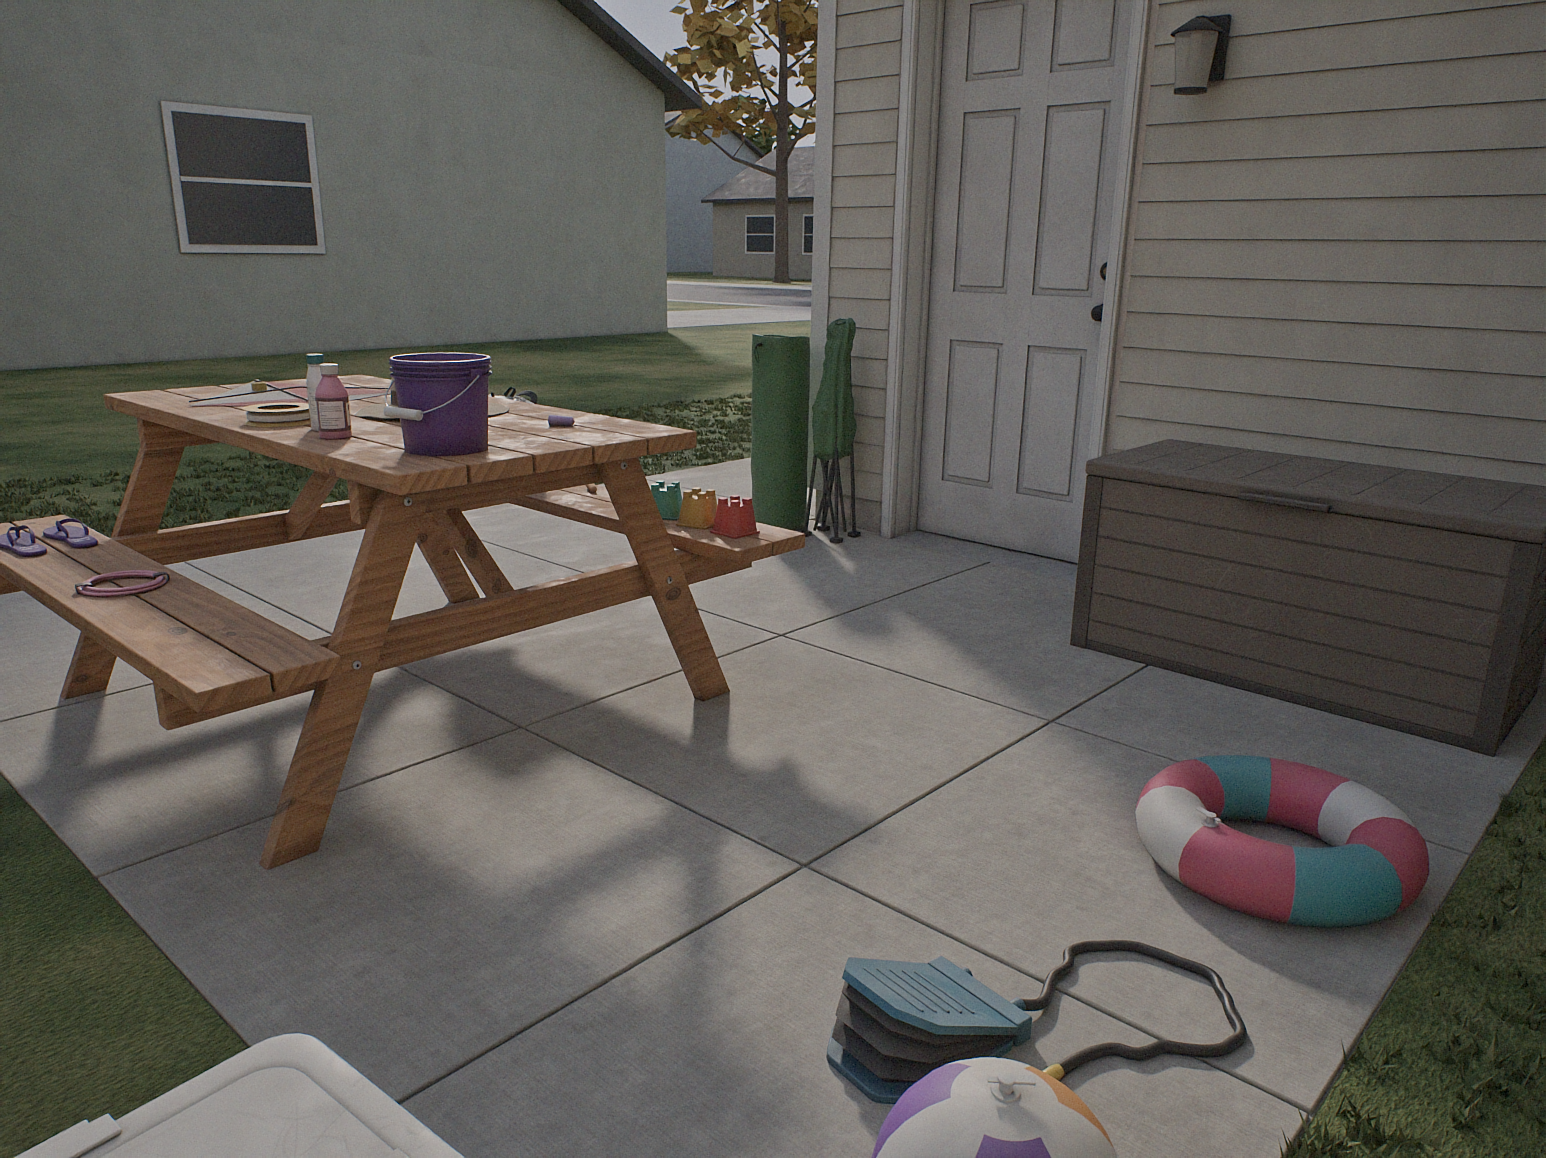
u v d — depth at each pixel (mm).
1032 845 2209
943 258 4282
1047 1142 1128
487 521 4737
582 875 2082
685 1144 1461
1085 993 1770
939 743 2661
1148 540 3105
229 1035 1652
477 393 2136
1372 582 2732
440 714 2787
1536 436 2996
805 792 2412
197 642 1998
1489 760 2611
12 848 2150
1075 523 4134
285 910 1961
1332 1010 1738
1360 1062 1635
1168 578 3088
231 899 1991
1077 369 4003
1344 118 3149
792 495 4576
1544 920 1993
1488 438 3071
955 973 1750
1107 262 3678
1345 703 2835
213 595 2264
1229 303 3464
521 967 1815
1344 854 1931
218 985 1761
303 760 2090
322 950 1851
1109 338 3724
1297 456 3263
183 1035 1650
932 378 4430
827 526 4651
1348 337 3257
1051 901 2020
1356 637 2784
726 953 1858
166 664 1892
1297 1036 1679
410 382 2089
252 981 1771
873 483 4571
